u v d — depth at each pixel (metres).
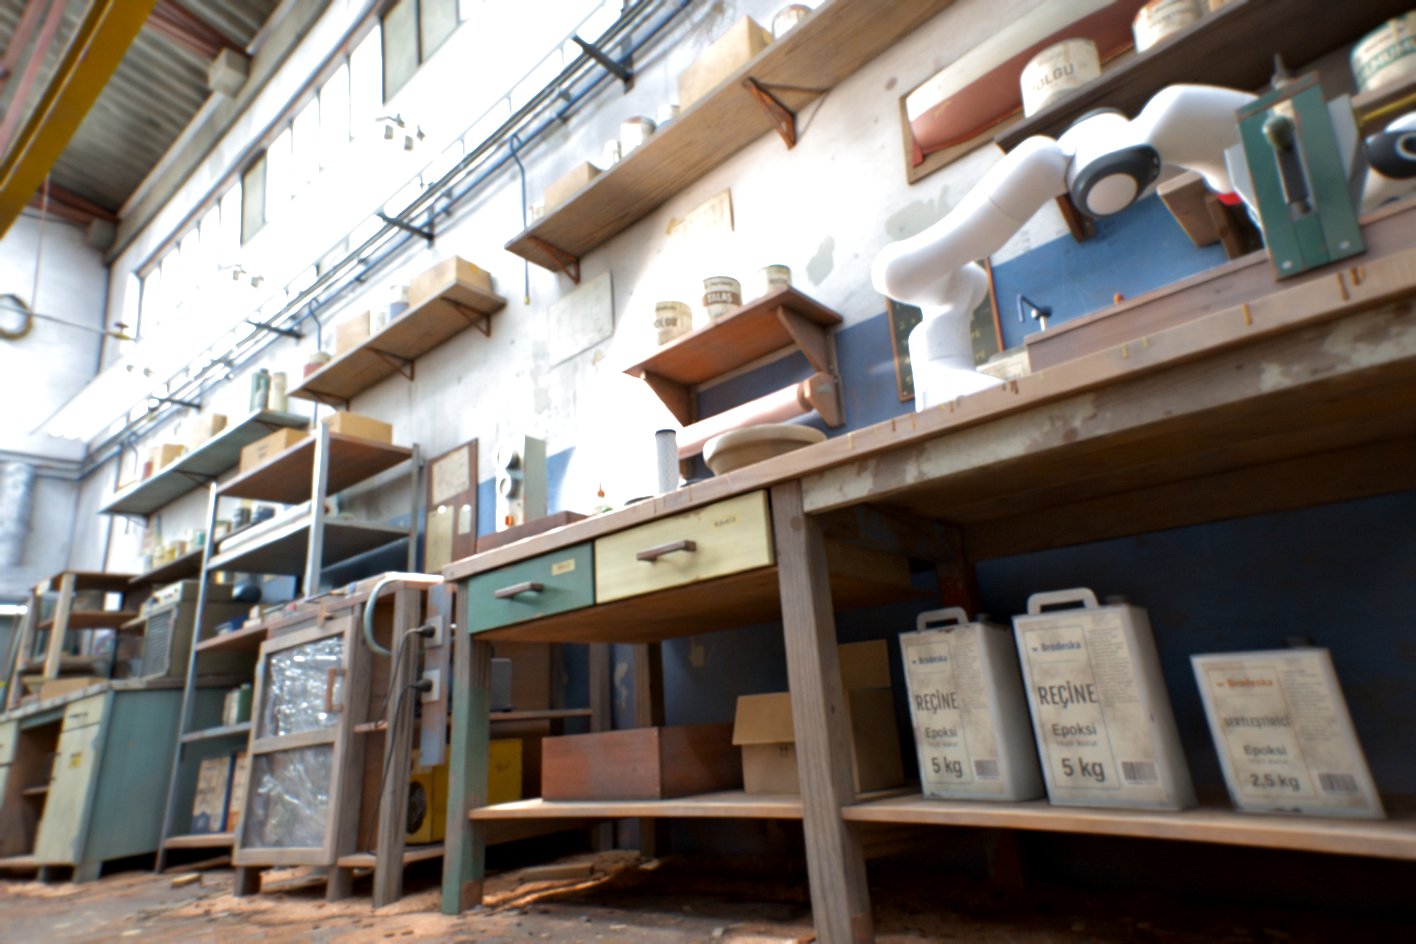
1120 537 1.877
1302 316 1.094
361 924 2.112
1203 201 1.783
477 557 2.244
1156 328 1.226
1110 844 1.879
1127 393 1.232
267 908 2.569
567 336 3.533
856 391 2.494
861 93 2.678
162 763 4.320
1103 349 1.266
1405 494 1.667
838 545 1.812
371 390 4.673
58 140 3.183
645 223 3.304
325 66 5.897
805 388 2.433
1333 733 1.203
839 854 1.411
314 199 4.006
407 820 2.573
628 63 3.528
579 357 3.458
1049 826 1.220
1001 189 1.496
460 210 4.317
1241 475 1.738
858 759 1.737
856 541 1.762
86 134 7.815
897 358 2.410
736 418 2.606
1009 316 2.216
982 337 2.247
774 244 2.819
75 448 8.027
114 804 4.167
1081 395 1.272
